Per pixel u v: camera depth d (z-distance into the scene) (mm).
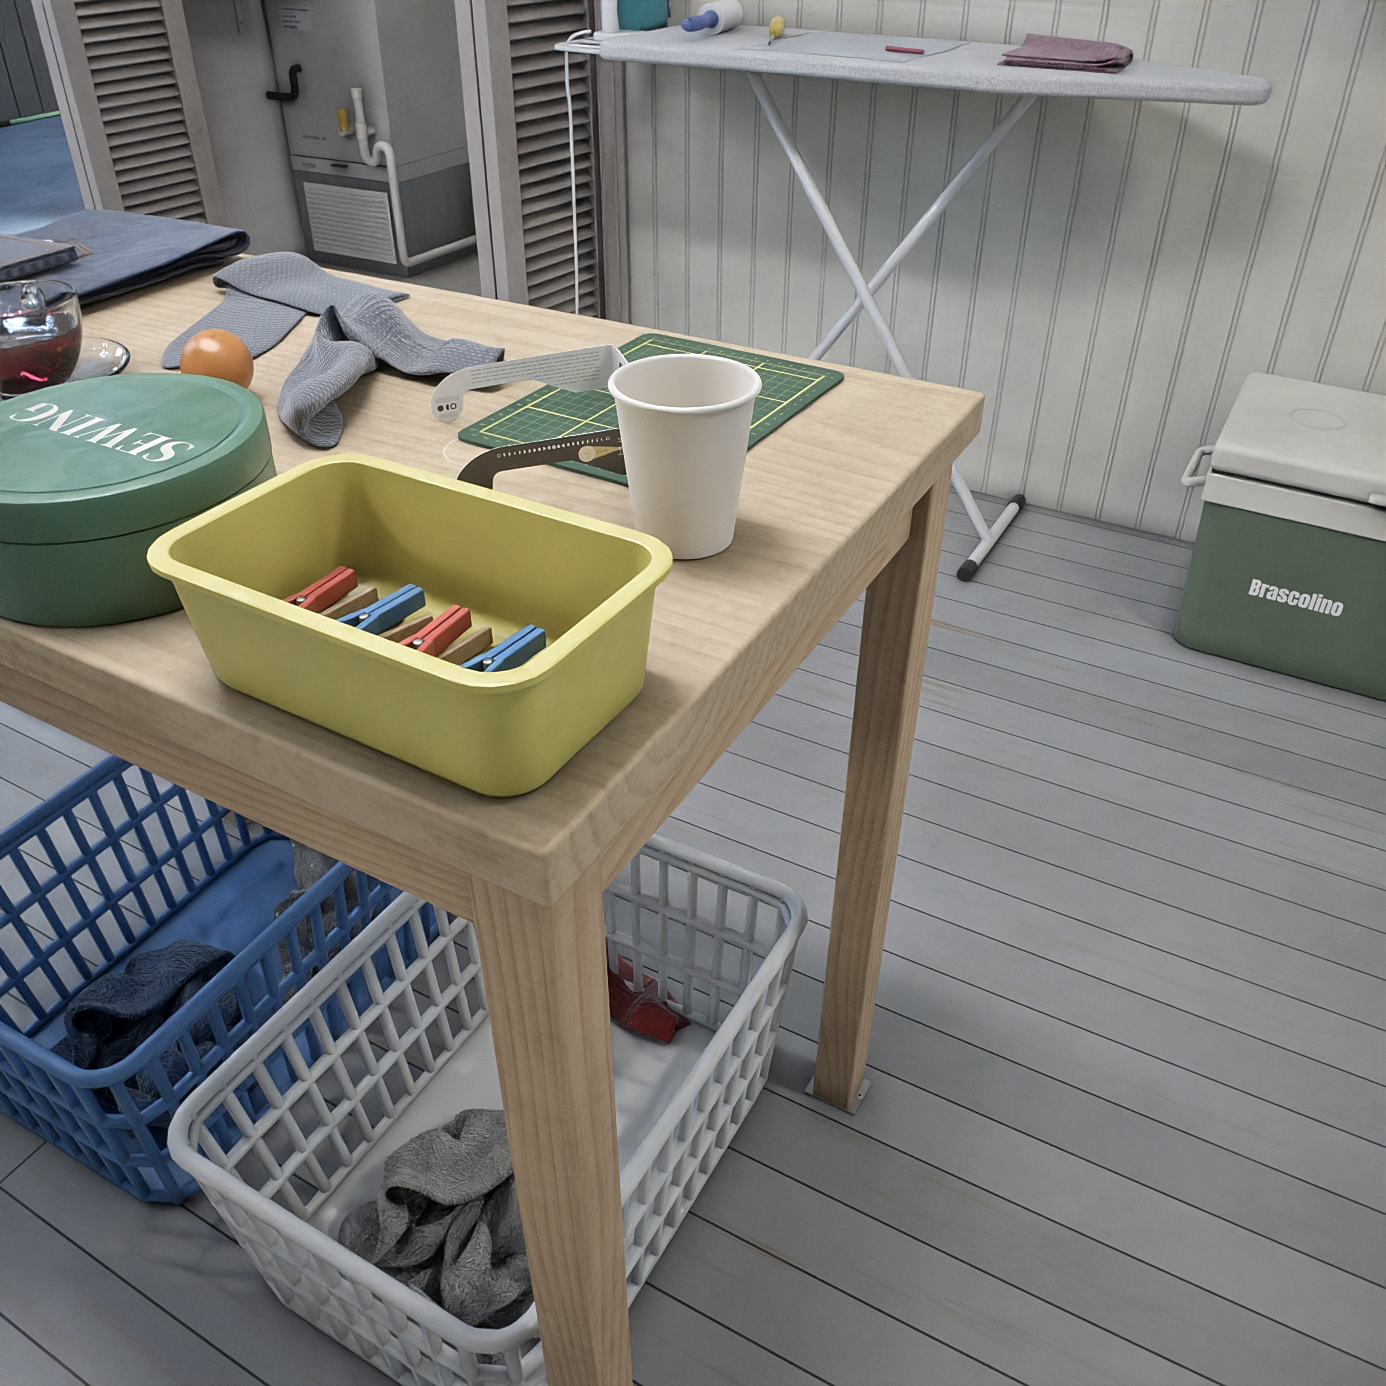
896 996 1405
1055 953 1460
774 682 703
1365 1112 1269
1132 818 1664
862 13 2126
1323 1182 1201
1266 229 1983
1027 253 2204
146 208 3081
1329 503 1763
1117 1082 1305
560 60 2375
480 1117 1205
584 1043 576
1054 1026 1368
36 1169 1211
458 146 3784
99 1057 1286
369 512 593
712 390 644
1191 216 2032
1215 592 1935
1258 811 1675
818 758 1774
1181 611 2006
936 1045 1347
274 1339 1073
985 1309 1098
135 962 1373
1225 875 1570
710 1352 1067
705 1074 1024
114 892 1418
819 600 651
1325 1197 1187
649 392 641
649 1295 1110
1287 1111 1272
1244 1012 1383
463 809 476
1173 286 2106
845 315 2258
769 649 604
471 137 2323
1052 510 2440
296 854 1532
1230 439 1811
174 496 569
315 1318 1073
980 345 2342
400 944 1464
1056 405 2328
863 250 2360
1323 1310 1092
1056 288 2211
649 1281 1122
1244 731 1828
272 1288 1103
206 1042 1283
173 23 2950
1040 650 2013
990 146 1968
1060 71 1749
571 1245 663
